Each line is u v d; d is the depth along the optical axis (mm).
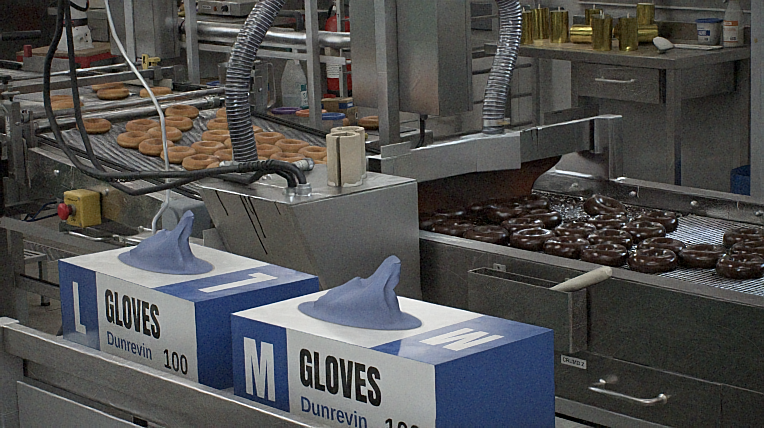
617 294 3214
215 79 9300
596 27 7127
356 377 1315
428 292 3588
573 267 3290
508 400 1309
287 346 1367
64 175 4542
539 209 3895
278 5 3660
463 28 4714
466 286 3504
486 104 3908
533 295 3299
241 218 3492
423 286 3597
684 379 3128
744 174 7040
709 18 7256
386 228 3490
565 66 7987
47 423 1573
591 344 3280
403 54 4763
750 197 3861
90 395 1534
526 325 1348
